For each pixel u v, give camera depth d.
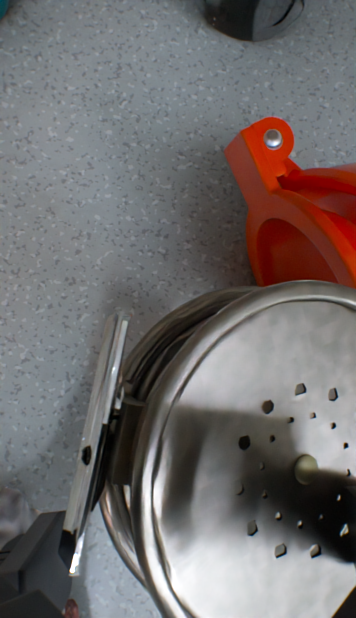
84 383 0.265
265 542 0.143
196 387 0.134
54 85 0.300
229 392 0.138
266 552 0.143
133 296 0.277
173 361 0.130
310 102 0.309
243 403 0.140
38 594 0.097
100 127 0.297
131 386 0.155
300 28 0.319
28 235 0.280
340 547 0.153
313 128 0.306
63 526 0.140
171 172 0.294
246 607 0.140
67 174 0.289
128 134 0.297
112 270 0.279
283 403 0.146
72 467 0.256
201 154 0.298
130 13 0.314
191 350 0.130
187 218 0.288
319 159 0.302
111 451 0.135
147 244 0.284
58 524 0.148
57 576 0.144
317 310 0.149
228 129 0.302
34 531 0.142
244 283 0.282
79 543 0.129
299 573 0.147
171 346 0.161
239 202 0.293
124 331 0.134
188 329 0.164
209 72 0.309
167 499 0.131
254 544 0.142
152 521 0.126
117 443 0.134
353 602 0.086
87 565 0.247
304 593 0.147
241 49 0.314
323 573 0.150
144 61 0.308
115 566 0.248
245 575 0.140
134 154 0.295
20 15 0.308
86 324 0.272
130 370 0.156
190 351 0.130
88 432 0.141
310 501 0.150
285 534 0.146
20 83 0.299
